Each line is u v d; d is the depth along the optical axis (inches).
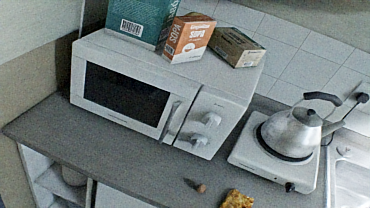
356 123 38.03
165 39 28.96
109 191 28.75
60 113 31.13
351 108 36.92
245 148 30.21
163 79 25.08
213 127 25.45
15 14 21.58
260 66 30.91
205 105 25.27
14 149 31.57
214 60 29.44
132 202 28.52
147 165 28.18
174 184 27.01
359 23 30.20
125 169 27.14
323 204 28.71
